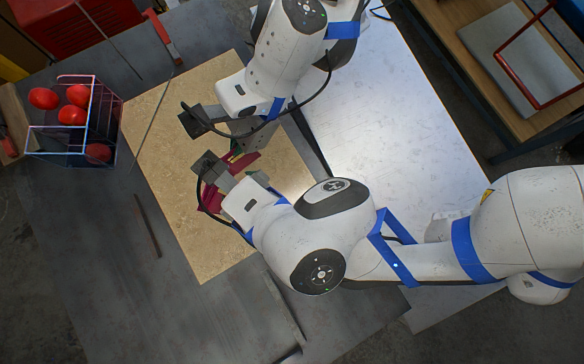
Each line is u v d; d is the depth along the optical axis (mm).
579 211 289
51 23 1174
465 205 1004
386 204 998
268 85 482
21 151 916
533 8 2089
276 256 391
